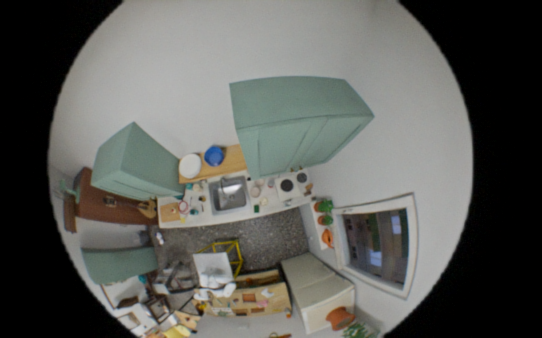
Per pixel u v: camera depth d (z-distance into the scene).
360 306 0.368
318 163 1.007
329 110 0.444
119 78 0.223
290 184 1.444
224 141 0.966
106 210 0.643
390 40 0.143
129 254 1.041
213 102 0.598
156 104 0.465
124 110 0.377
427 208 0.178
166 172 0.778
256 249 1.964
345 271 0.809
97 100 0.200
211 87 0.509
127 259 0.925
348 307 0.443
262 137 0.458
